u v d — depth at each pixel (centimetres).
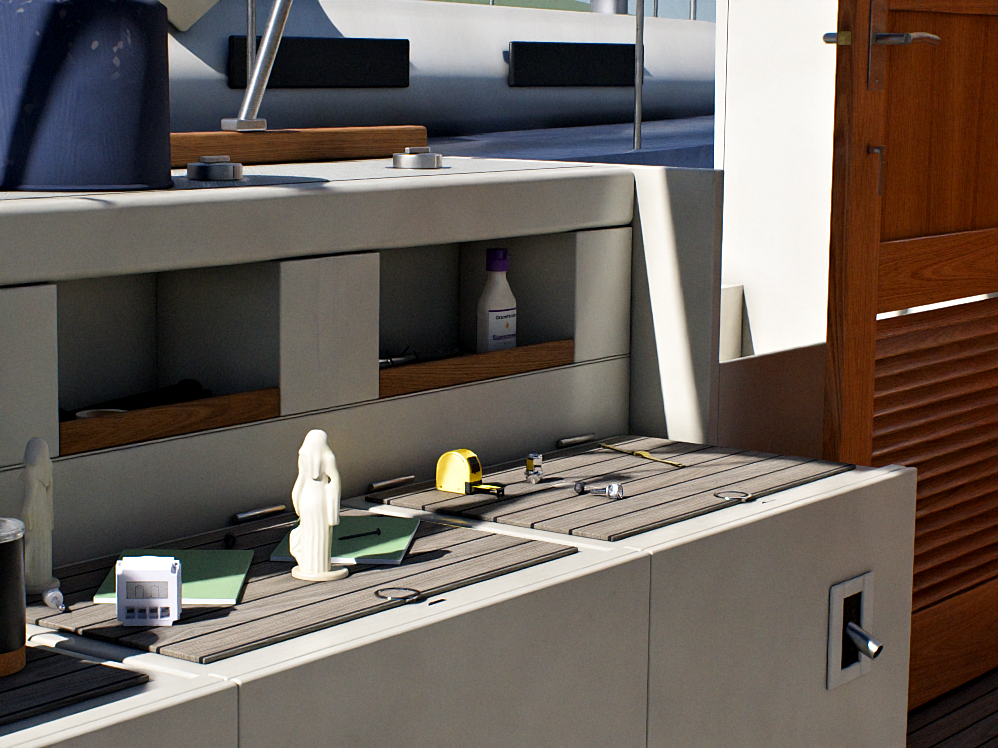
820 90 406.1
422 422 279.8
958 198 331.9
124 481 238.9
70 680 187.1
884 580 285.2
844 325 304.6
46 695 182.6
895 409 320.0
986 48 334.7
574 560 236.6
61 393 257.3
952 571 342.0
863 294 307.9
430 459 281.9
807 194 410.0
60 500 231.7
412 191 273.7
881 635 286.0
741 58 415.1
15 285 225.6
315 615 209.7
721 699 254.1
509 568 230.4
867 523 279.7
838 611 274.3
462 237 283.3
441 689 210.7
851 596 277.6
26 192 237.0
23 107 237.1
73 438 232.3
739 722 258.0
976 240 336.0
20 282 224.9
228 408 250.9
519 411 296.5
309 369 261.4
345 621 209.6
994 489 350.7
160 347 268.5
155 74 242.9
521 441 297.6
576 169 303.9
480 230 285.7
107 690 185.3
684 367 312.2
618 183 310.5
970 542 347.6
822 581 271.4
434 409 281.6
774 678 263.9
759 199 416.1
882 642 286.5
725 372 313.4
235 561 228.9
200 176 262.7
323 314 262.5
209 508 250.0
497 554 236.3
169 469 244.2
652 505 263.1
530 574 230.0
